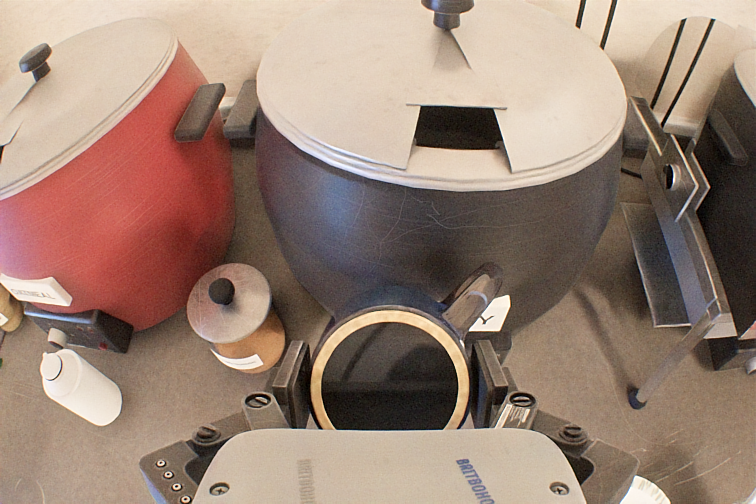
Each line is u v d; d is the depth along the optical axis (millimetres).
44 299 374
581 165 264
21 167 290
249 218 628
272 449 114
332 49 314
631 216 520
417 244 290
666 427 420
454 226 277
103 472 422
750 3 400
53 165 299
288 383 160
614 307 516
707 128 314
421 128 564
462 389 169
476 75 283
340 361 174
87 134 310
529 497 91
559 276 330
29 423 451
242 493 95
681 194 358
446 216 274
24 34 520
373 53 304
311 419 464
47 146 298
